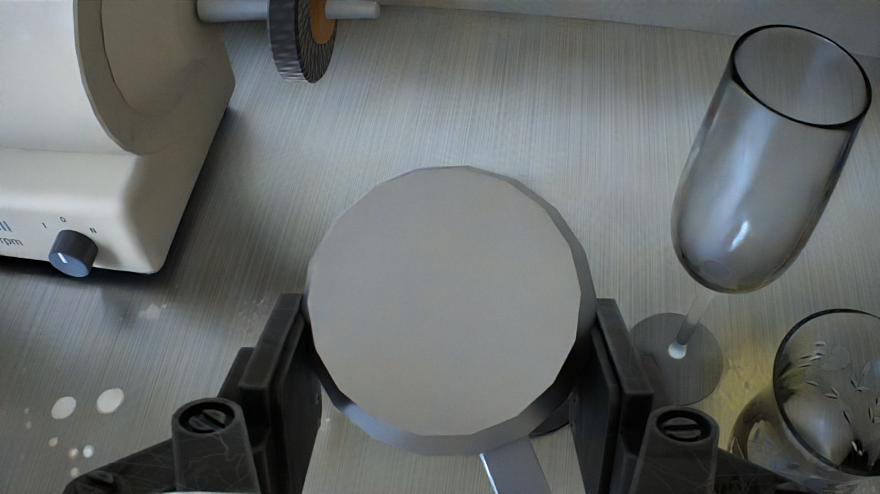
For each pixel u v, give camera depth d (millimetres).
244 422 121
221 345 437
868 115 535
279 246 476
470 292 146
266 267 467
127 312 450
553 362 142
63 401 415
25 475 390
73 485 110
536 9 593
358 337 145
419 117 535
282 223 486
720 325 438
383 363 144
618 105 539
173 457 120
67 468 393
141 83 361
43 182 406
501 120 532
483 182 151
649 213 485
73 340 439
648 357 154
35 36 313
